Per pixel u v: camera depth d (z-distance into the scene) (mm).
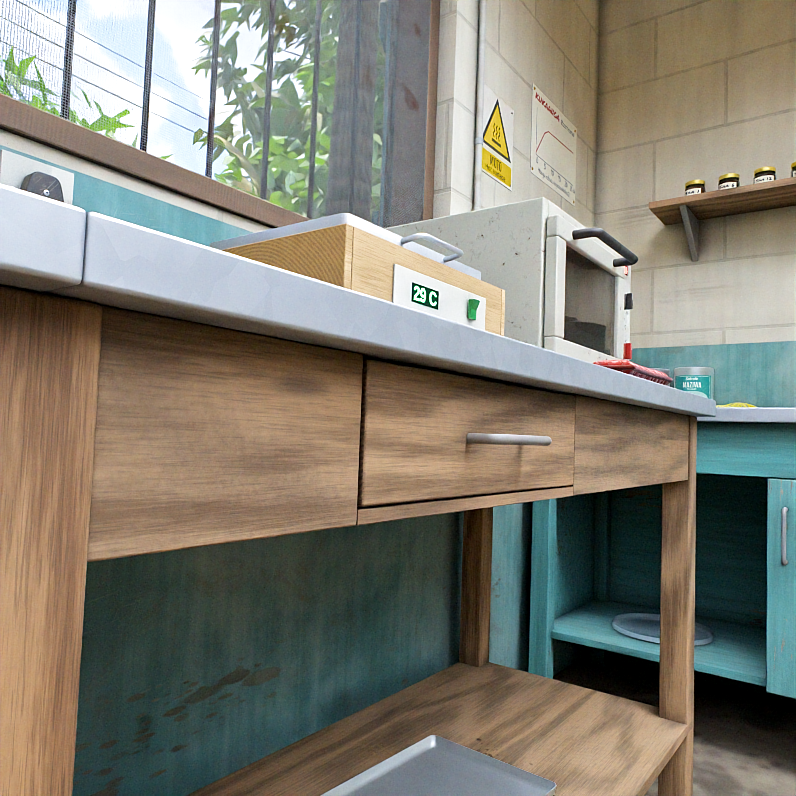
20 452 298
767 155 2128
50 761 308
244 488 407
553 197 2152
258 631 1133
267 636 1149
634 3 2426
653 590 2200
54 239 281
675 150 2302
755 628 1990
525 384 730
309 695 1232
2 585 292
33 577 303
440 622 1593
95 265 296
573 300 1390
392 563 1440
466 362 557
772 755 1635
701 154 2249
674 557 1320
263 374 420
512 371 625
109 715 915
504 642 1859
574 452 839
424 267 828
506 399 684
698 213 2172
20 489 298
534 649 1883
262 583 1140
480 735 1207
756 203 2063
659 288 2302
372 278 744
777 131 2116
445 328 531
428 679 1474
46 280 284
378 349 474
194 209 1034
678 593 1311
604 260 1228
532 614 1894
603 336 1346
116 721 924
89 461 324
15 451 297
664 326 2283
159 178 973
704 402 1284
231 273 357
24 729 299
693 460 1336
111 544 337
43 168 815
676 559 1318
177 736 1003
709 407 1319
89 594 893
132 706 943
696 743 1686
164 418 363
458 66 1676
